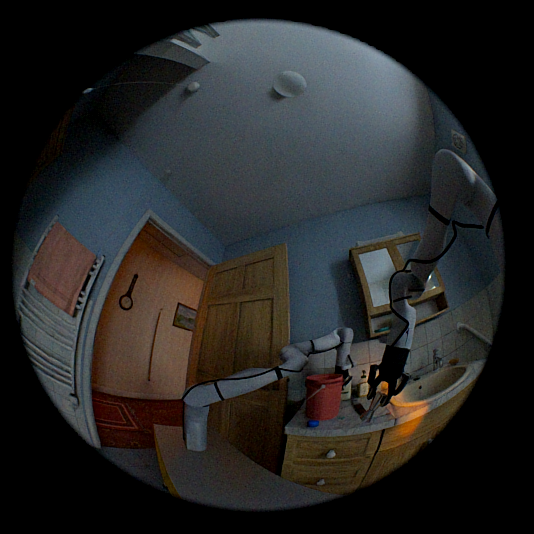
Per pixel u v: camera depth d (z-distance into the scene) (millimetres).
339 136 712
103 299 571
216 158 976
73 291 340
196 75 326
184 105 539
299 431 284
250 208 1421
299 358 459
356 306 838
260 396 664
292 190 1209
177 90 404
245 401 678
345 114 540
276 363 750
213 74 347
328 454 163
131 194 835
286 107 598
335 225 1263
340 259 1075
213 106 590
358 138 673
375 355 602
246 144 877
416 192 838
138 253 1792
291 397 701
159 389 1393
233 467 148
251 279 1221
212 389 382
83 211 458
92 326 445
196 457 164
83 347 336
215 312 1237
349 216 1229
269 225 1601
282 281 1040
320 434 245
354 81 260
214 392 374
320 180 1081
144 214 948
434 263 160
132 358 1270
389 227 947
